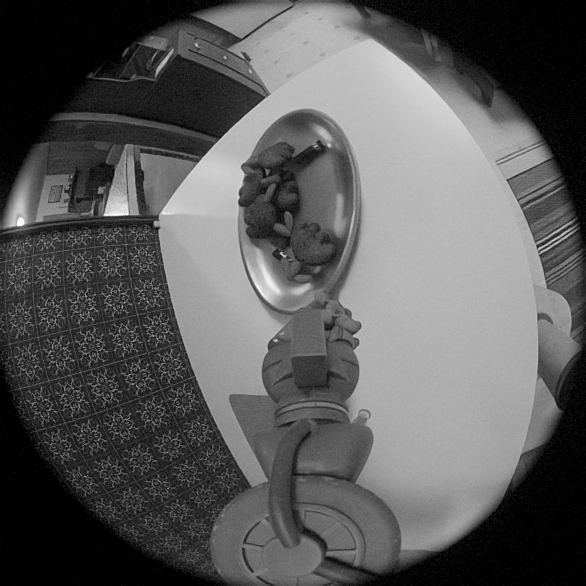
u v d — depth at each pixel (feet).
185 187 1.571
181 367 1.791
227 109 3.225
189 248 1.604
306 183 0.972
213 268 1.450
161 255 1.924
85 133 1.725
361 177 0.825
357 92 0.720
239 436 1.647
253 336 1.318
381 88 0.649
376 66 0.610
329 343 0.417
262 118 1.051
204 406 1.826
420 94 0.558
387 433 0.902
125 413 1.243
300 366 0.295
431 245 0.716
